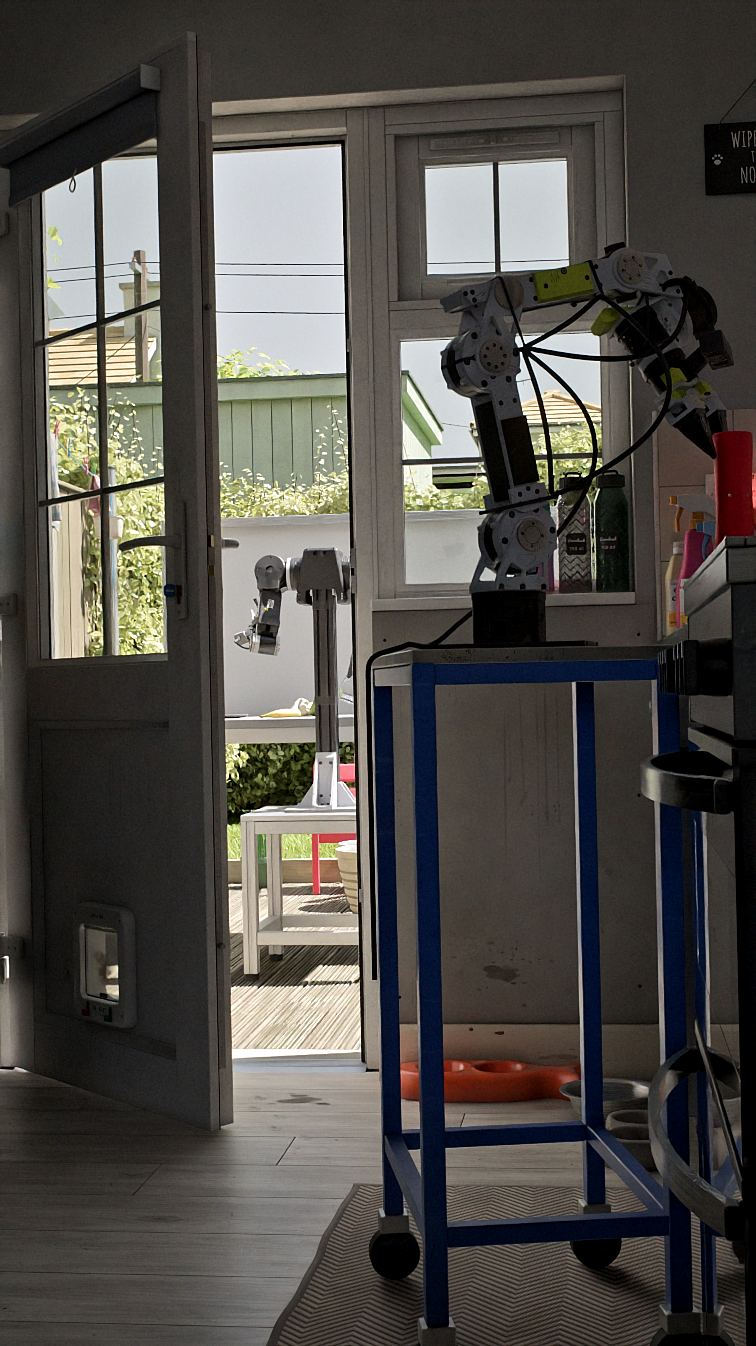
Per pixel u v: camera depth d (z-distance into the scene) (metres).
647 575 3.646
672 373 2.246
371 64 3.722
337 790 5.147
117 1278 2.482
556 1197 2.806
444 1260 2.002
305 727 5.411
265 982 5.032
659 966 2.049
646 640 3.637
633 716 3.640
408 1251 2.431
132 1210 2.808
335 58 3.732
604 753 3.647
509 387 2.215
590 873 2.460
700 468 3.625
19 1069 3.882
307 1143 3.199
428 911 2.003
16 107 3.821
